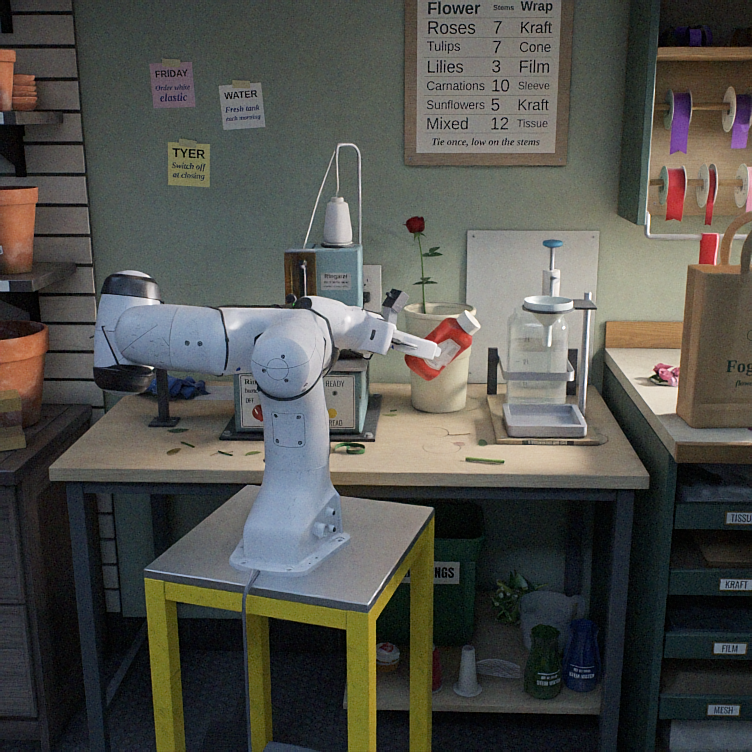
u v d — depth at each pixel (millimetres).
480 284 2451
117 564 2690
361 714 1494
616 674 2033
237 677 2624
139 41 2335
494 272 2441
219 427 2172
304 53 2328
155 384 2400
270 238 2447
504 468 1920
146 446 2048
